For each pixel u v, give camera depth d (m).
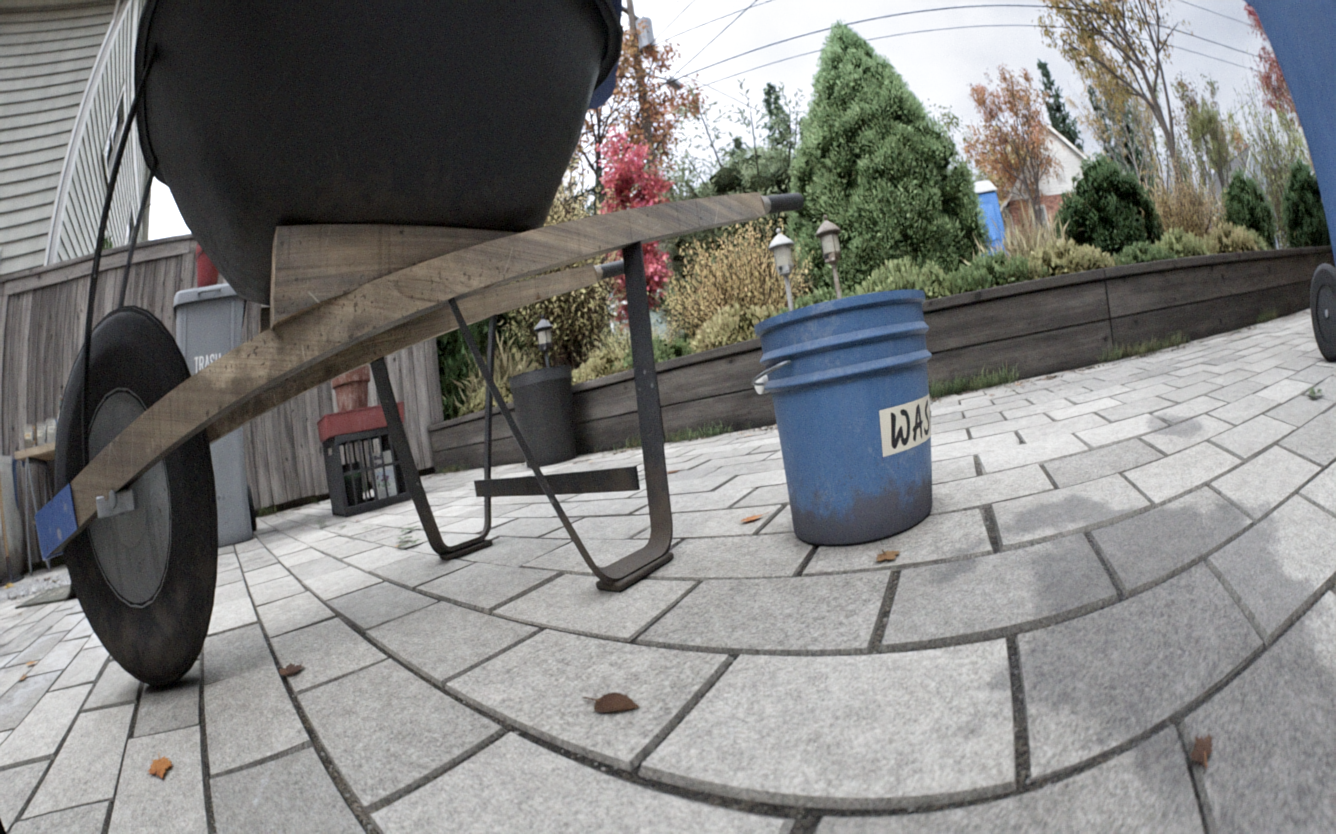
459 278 0.548
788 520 0.776
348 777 0.225
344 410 1.905
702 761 0.267
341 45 0.317
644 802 0.239
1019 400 1.268
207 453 0.331
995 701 0.222
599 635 0.495
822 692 0.312
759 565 0.607
